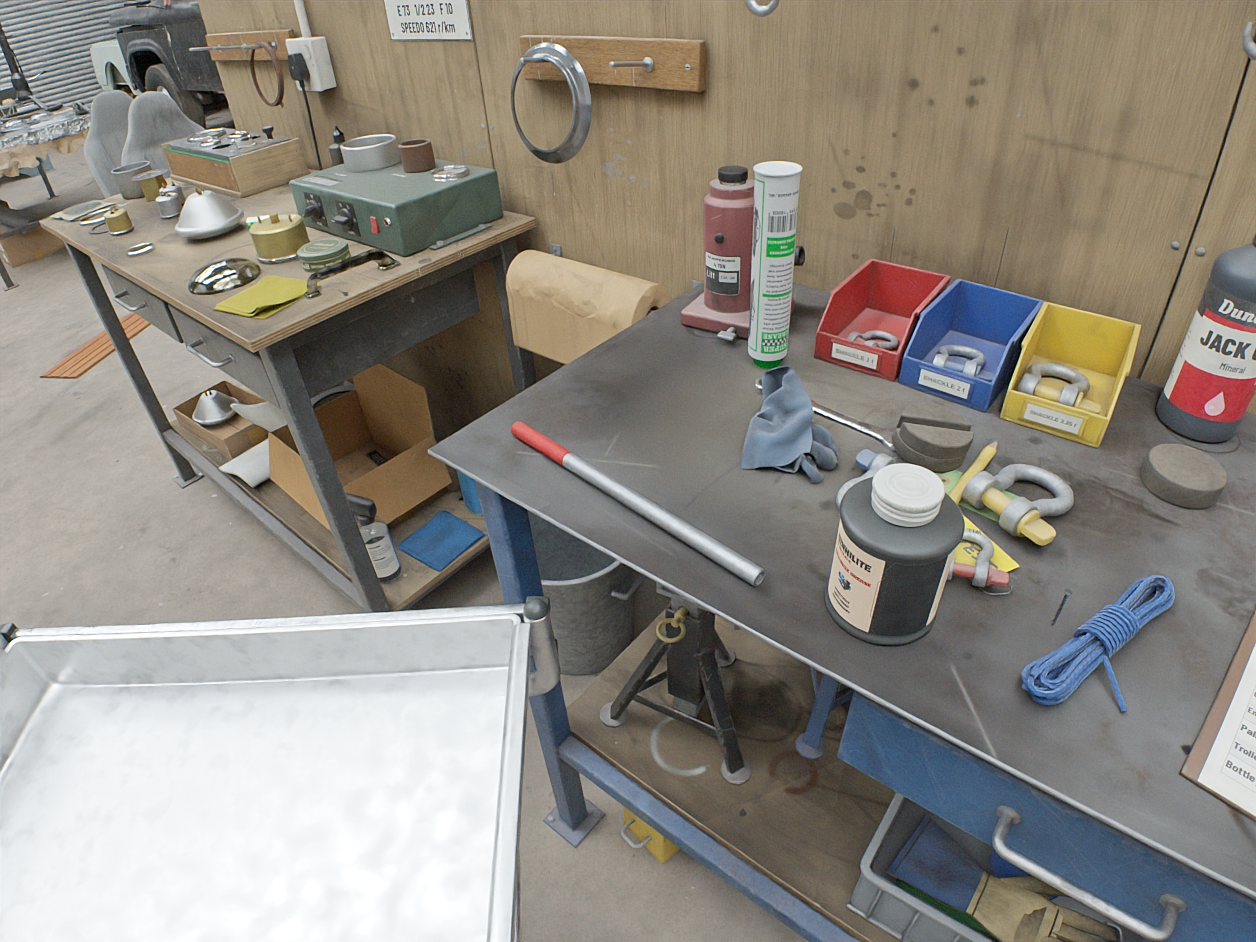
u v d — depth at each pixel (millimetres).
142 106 3095
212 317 1117
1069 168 772
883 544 489
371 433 1981
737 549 636
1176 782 430
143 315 1552
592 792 1363
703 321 957
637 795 1050
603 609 1455
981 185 847
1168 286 762
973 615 558
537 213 1390
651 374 884
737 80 984
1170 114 679
